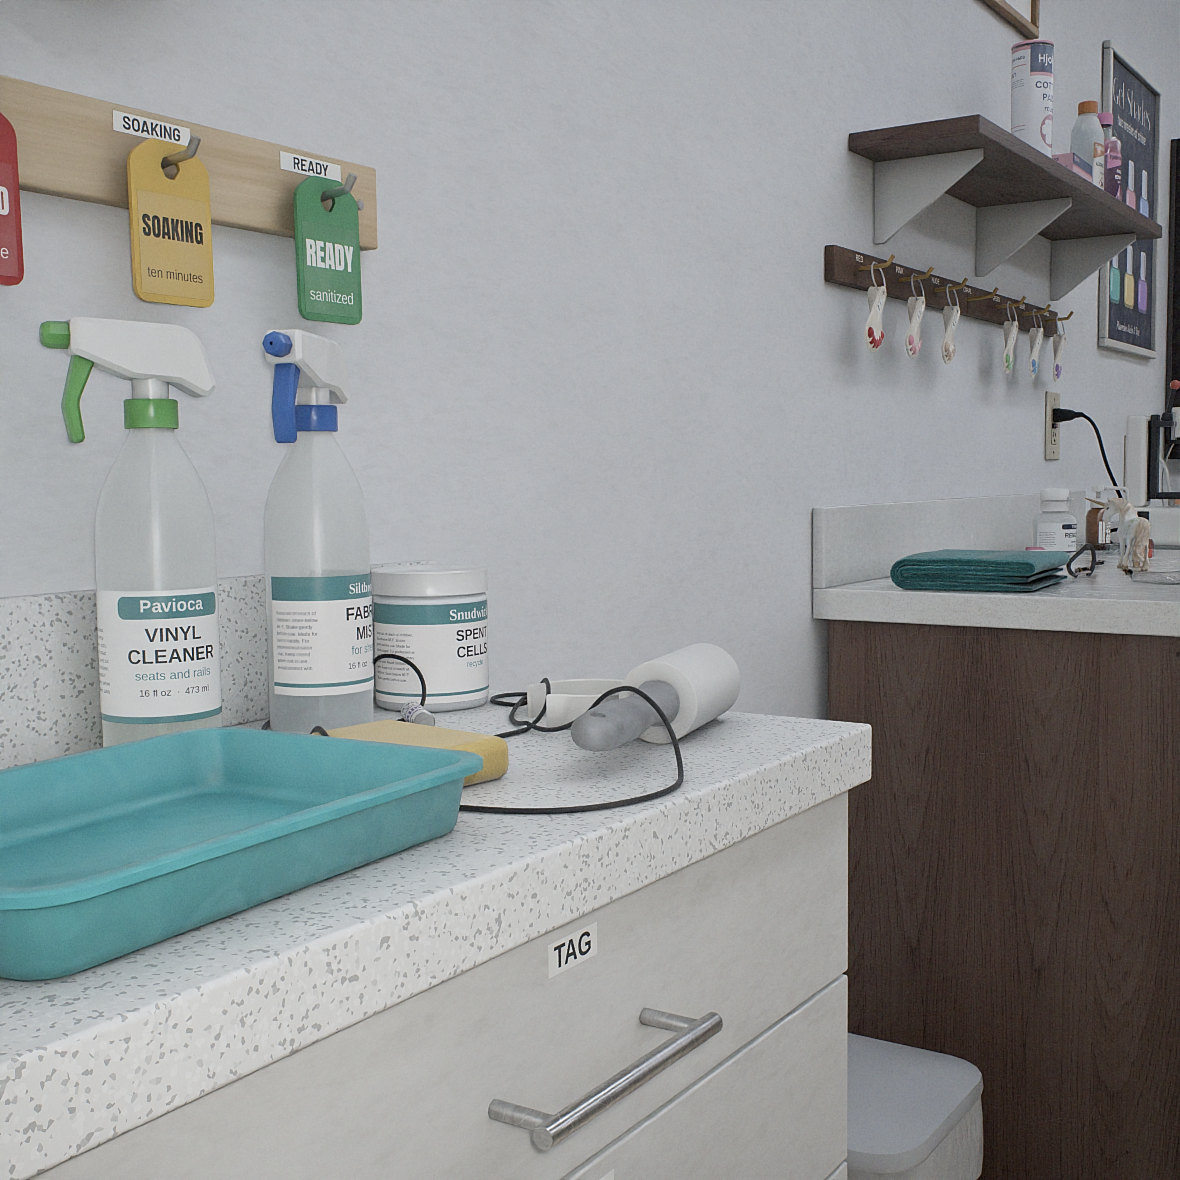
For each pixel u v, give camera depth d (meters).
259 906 0.568
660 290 1.460
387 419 1.123
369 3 1.089
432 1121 0.603
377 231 1.106
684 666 0.898
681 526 1.512
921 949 1.749
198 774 0.758
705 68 1.521
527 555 1.284
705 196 1.531
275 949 0.516
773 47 1.651
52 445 0.871
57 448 0.874
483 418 1.224
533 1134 0.611
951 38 2.131
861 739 0.943
